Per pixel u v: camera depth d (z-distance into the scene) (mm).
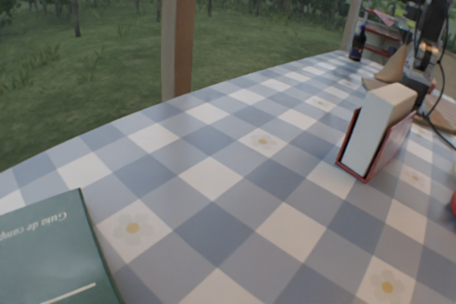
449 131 573
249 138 416
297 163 377
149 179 313
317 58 946
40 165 301
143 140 377
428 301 205
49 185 276
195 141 391
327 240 269
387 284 225
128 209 270
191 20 861
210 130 421
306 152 403
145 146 366
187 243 247
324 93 632
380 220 299
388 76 829
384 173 383
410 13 703
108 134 379
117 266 213
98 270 181
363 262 247
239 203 300
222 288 213
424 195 349
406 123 356
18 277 155
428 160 438
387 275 234
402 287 221
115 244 232
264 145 405
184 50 908
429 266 242
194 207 287
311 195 325
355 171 364
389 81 822
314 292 217
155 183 309
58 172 297
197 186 315
